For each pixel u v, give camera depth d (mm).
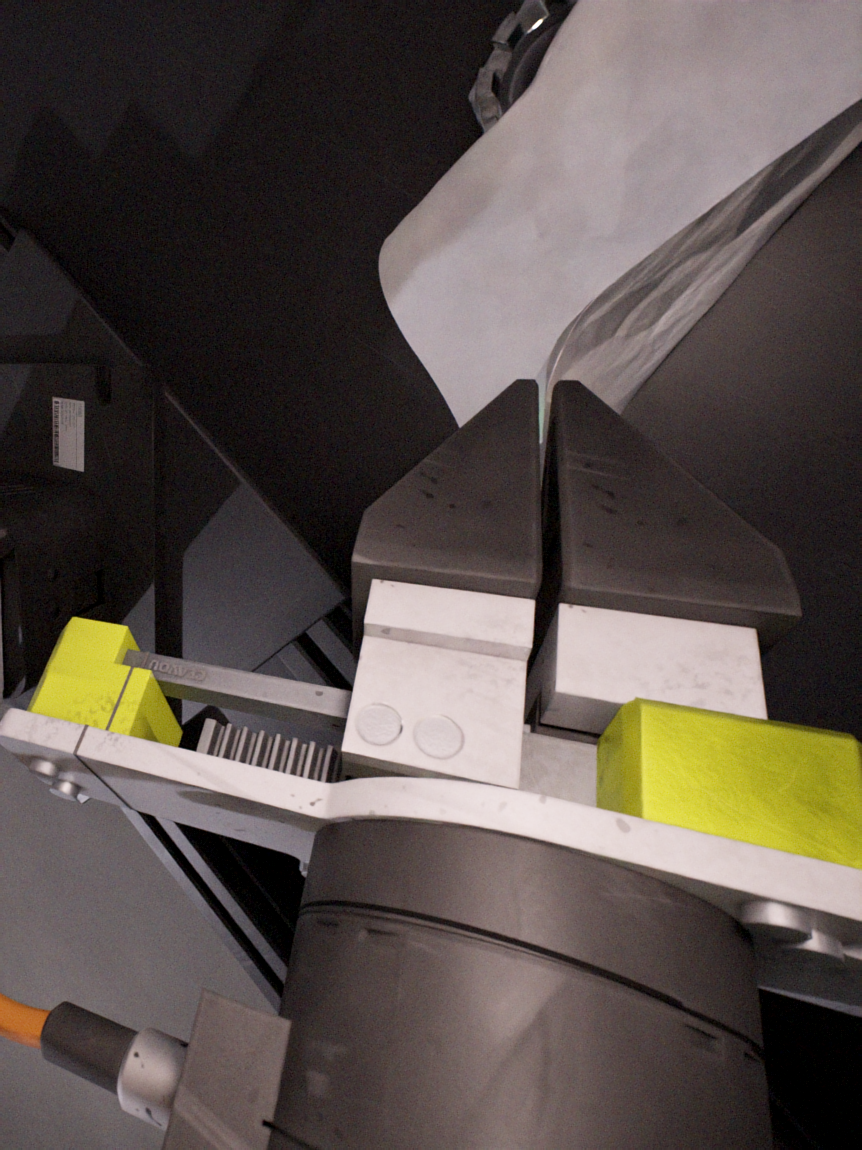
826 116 162
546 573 118
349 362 271
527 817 79
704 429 217
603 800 88
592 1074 67
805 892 70
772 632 91
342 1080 76
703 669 90
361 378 270
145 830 373
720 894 74
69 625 137
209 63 267
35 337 308
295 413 289
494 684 99
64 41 298
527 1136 65
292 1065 83
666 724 82
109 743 113
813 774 76
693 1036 70
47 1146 2259
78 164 311
